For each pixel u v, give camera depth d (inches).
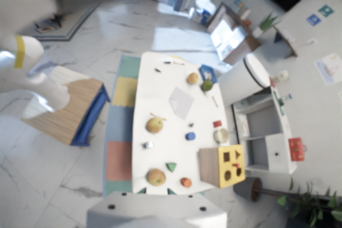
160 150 16.87
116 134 32.91
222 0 66.31
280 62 35.27
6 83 6.70
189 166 17.62
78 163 26.39
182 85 22.34
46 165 22.29
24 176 18.27
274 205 49.13
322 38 17.15
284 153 26.56
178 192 15.64
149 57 21.83
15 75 7.45
